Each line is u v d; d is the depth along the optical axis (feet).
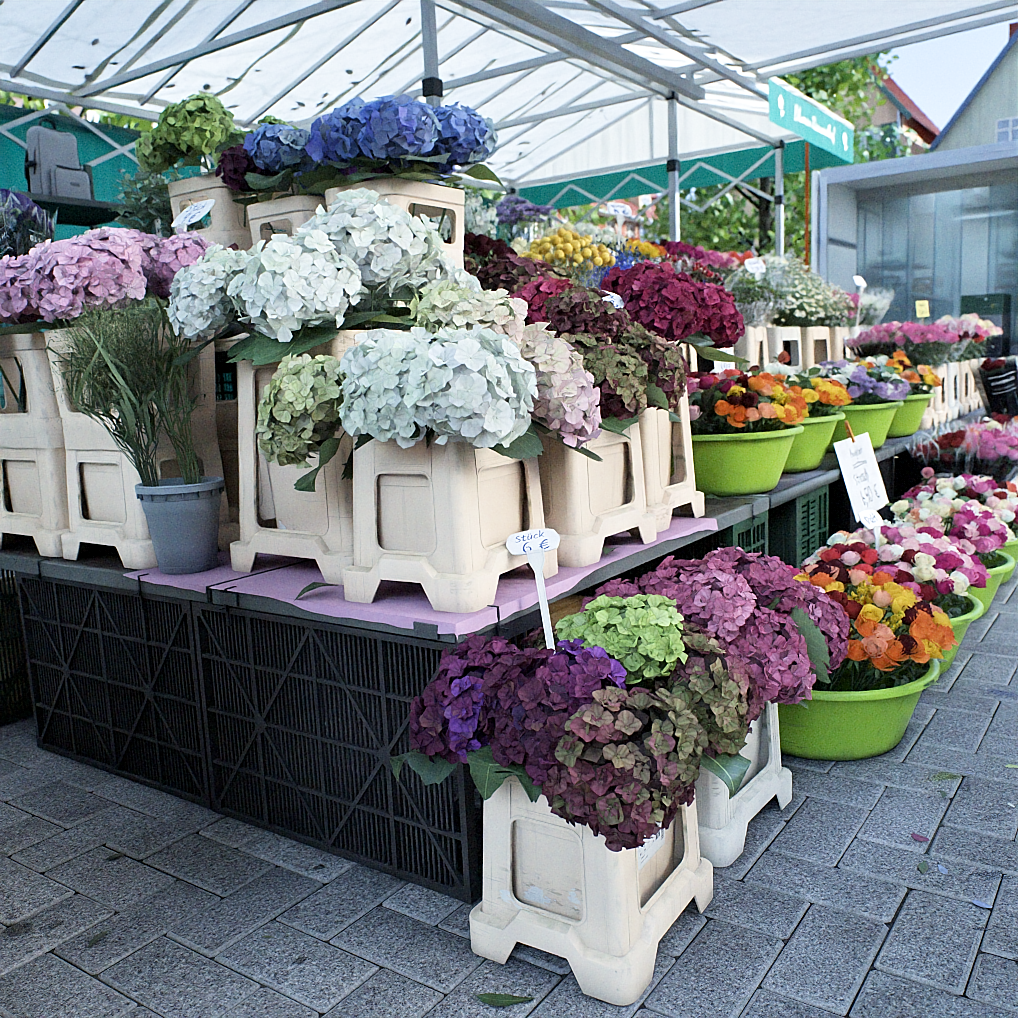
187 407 5.805
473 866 4.635
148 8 15.653
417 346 4.213
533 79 22.394
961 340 13.919
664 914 4.087
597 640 3.983
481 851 5.089
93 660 6.332
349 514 5.332
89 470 6.396
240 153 7.384
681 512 7.232
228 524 6.571
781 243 23.795
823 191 34.533
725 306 6.633
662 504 6.552
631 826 3.460
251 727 5.444
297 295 4.938
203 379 6.364
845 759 6.008
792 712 5.941
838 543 7.648
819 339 15.489
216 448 6.506
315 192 7.398
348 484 5.321
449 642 4.464
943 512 8.871
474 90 22.030
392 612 4.677
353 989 4.063
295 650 5.124
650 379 5.658
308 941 4.401
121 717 6.255
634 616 4.023
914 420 12.220
